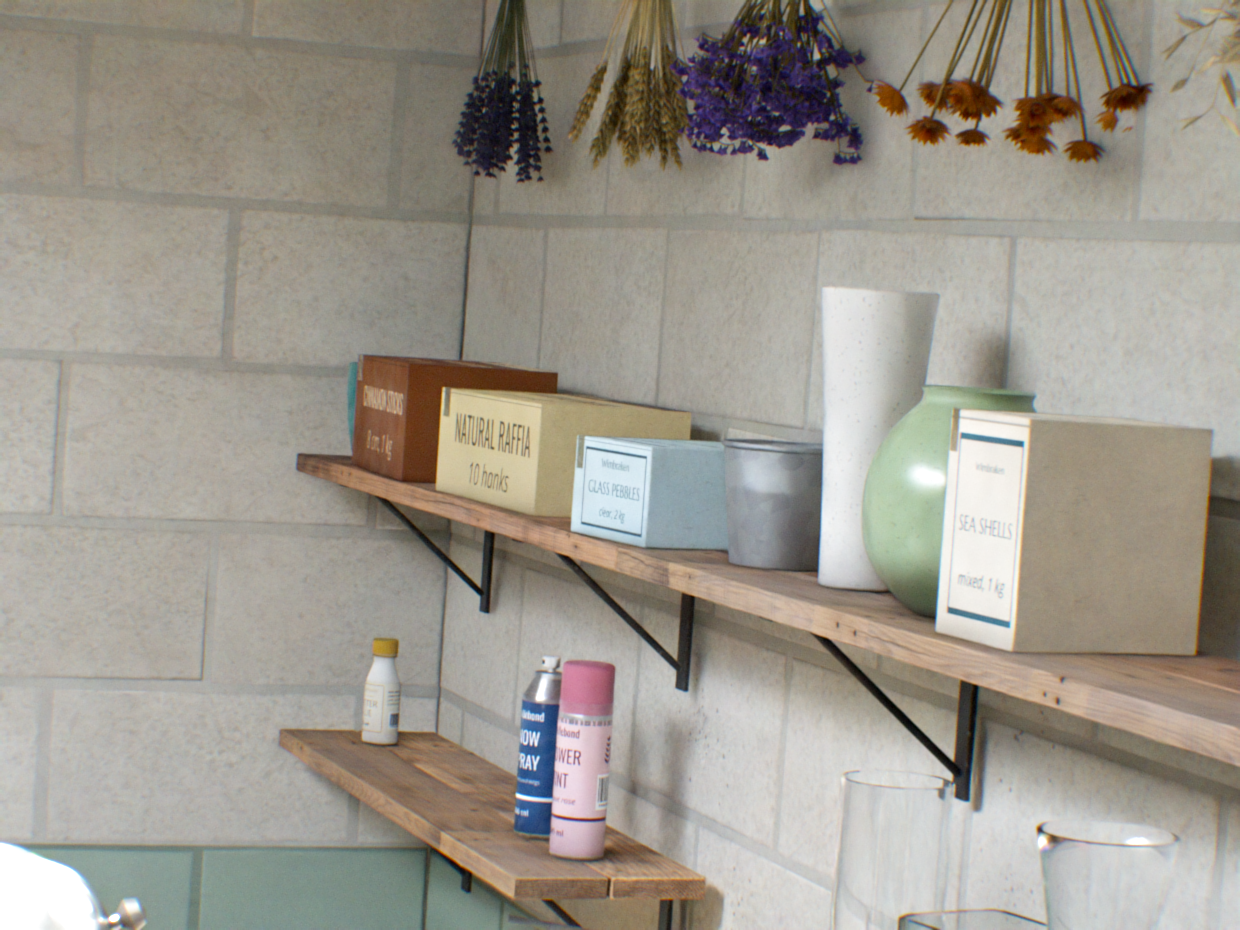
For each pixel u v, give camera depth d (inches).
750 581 101.50
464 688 156.25
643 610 133.77
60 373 152.42
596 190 141.55
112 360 153.29
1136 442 86.48
